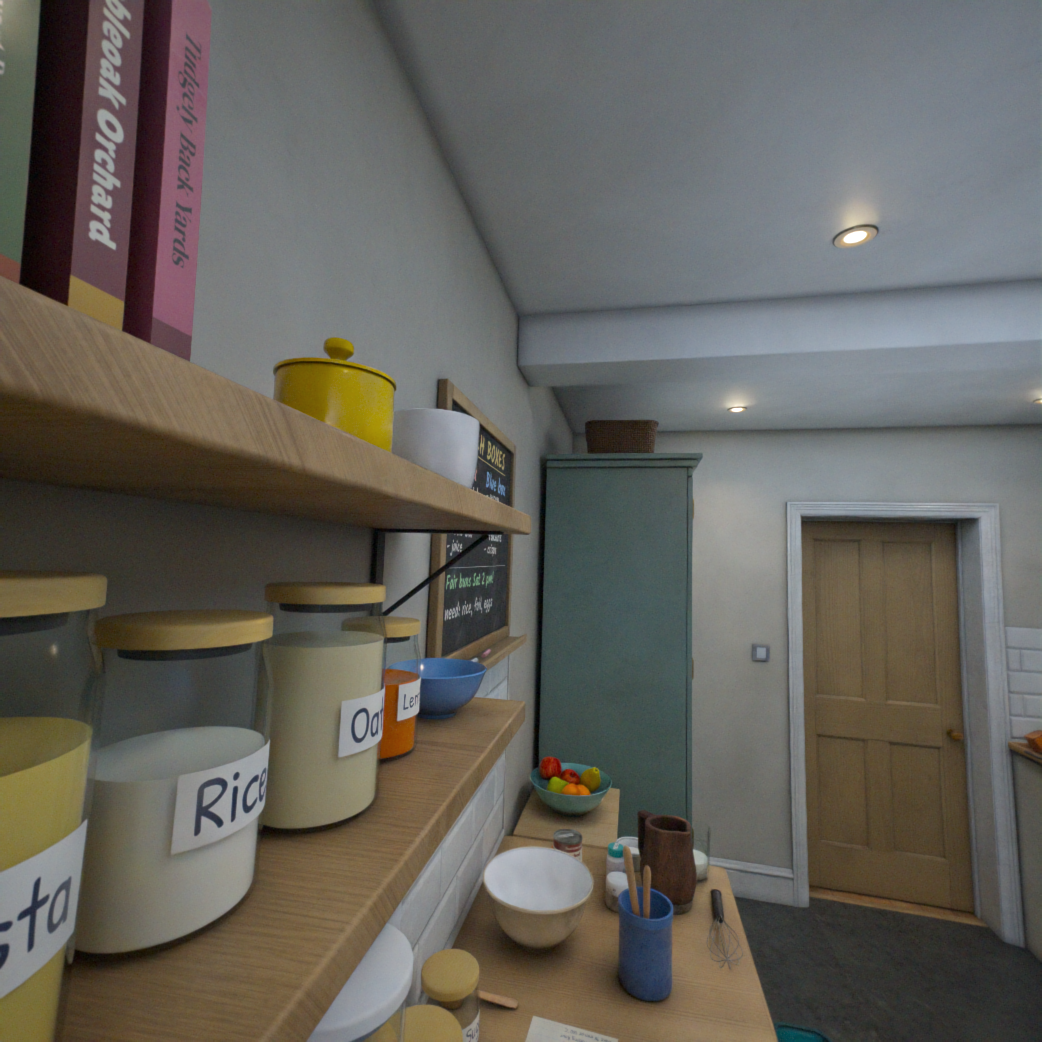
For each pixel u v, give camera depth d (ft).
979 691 9.308
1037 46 2.731
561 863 4.237
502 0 2.542
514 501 5.333
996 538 9.225
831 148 3.359
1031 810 8.543
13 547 1.120
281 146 1.923
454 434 2.212
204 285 1.588
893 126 3.195
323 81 2.175
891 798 9.818
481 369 4.391
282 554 1.945
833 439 9.902
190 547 1.548
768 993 7.476
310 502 1.367
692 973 3.633
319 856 1.282
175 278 0.820
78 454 0.761
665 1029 3.205
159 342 0.793
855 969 8.006
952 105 3.056
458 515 1.654
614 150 3.405
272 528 1.890
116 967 0.945
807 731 10.152
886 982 7.798
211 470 0.869
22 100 0.644
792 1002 7.351
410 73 2.926
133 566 1.377
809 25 2.625
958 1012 7.372
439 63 2.862
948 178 3.602
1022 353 5.050
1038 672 8.998
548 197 3.852
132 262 0.797
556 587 7.031
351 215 2.384
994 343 4.843
